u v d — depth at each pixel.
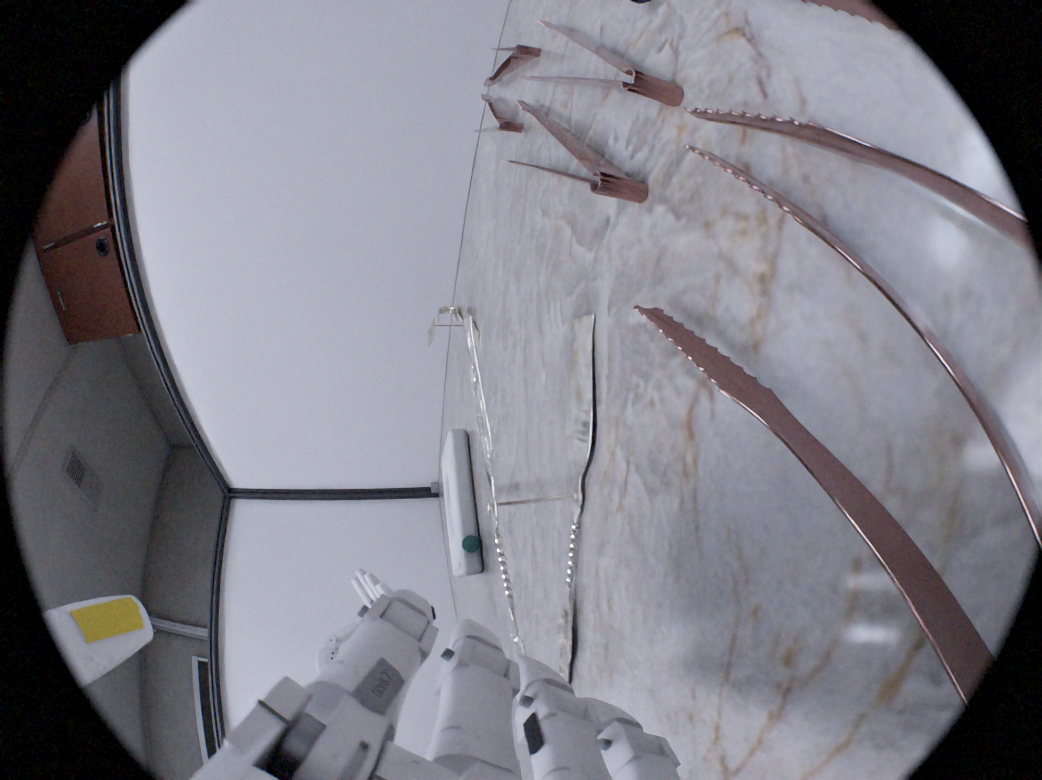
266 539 0.753
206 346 0.521
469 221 0.470
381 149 0.406
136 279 0.371
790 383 0.073
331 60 0.294
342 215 0.456
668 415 0.118
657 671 0.114
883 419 0.051
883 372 0.051
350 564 0.777
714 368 0.083
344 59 0.299
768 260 0.076
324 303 0.544
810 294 0.066
